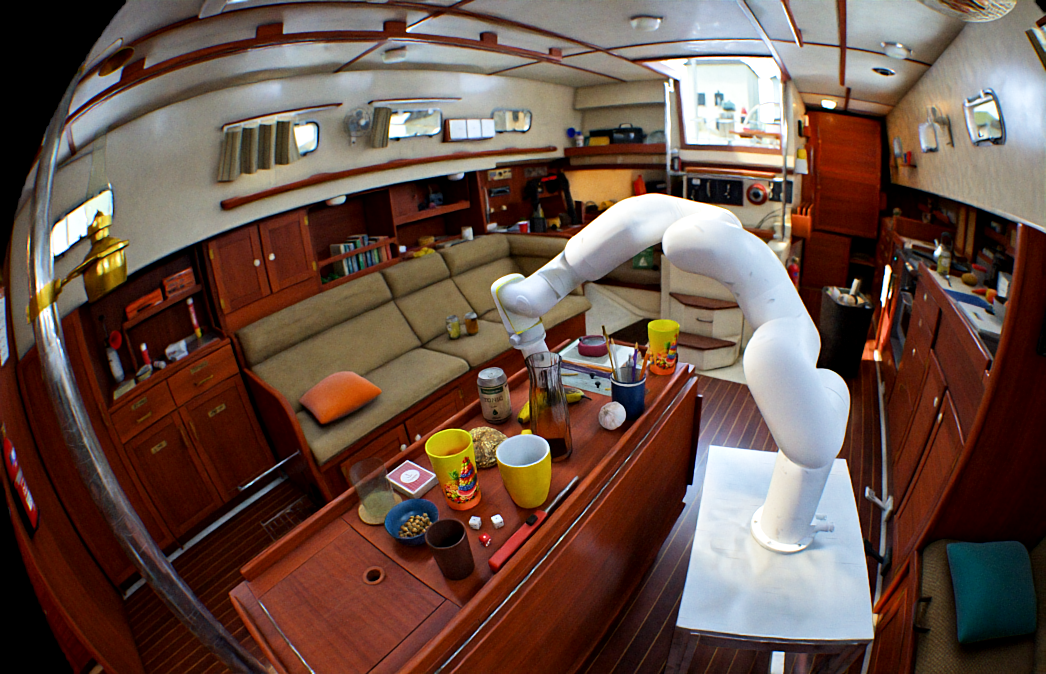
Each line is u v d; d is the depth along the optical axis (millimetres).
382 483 803
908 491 1216
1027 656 390
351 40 1191
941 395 1084
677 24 1488
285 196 1692
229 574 1299
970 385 860
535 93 2881
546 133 3211
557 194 3924
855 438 1971
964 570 665
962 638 530
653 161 3178
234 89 1151
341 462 1599
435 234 3330
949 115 1165
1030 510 670
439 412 2040
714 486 840
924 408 1276
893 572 1073
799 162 2707
